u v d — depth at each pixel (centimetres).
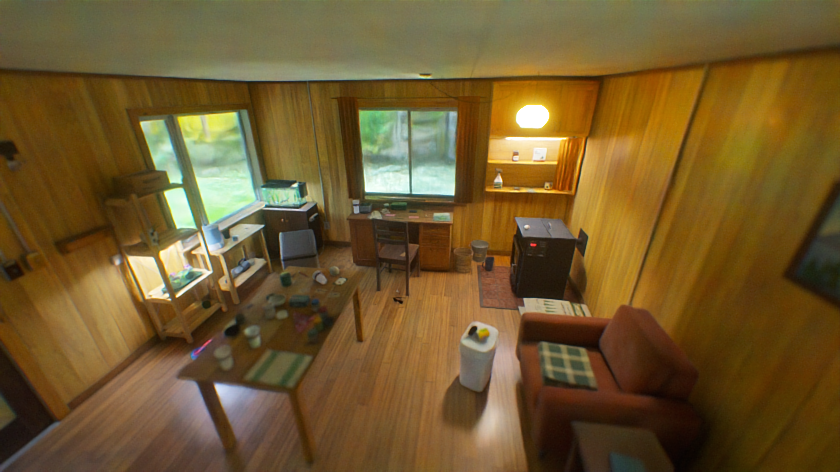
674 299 204.9
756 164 152.9
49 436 219.8
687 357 179.3
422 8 64.3
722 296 168.4
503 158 403.3
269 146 442.6
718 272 171.7
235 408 238.5
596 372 215.8
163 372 269.9
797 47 126.3
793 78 137.7
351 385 256.6
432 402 242.1
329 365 275.6
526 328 242.9
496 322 325.9
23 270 207.2
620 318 211.8
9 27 78.9
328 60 162.6
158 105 293.0
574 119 347.5
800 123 133.9
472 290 378.8
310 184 457.7
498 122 359.7
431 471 197.8
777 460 136.2
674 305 204.6
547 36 97.7
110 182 256.1
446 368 271.8
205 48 117.8
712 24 81.8
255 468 200.2
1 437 201.2
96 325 251.4
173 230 301.6
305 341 200.8
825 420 119.6
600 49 128.6
